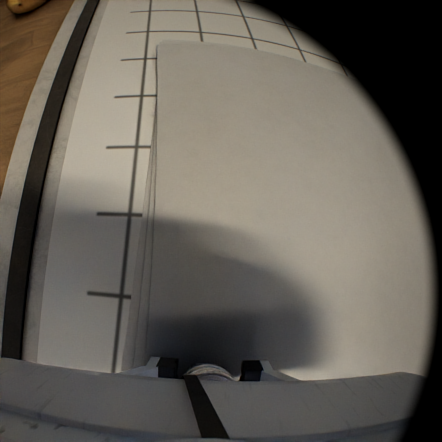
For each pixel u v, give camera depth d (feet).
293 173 0.487
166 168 0.548
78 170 0.606
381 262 0.426
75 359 0.577
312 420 0.198
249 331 0.493
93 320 0.574
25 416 0.258
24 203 0.620
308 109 0.478
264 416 0.223
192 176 0.535
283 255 0.486
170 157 0.547
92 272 0.581
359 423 0.168
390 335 0.409
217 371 0.393
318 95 0.470
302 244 0.478
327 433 0.174
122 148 0.587
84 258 0.587
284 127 0.493
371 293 0.431
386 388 0.204
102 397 0.287
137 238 0.566
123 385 0.314
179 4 0.590
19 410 0.262
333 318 0.453
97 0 0.656
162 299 0.533
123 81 0.602
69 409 0.262
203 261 0.521
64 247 0.599
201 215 0.527
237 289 0.503
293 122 0.488
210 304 0.513
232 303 0.504
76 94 0.630
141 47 0.602
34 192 0.617
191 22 0.575
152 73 0.587
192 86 0.547
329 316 0.456
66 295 0.590
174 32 0.584
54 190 0.616
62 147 0.622
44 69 0.667
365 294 0.435
